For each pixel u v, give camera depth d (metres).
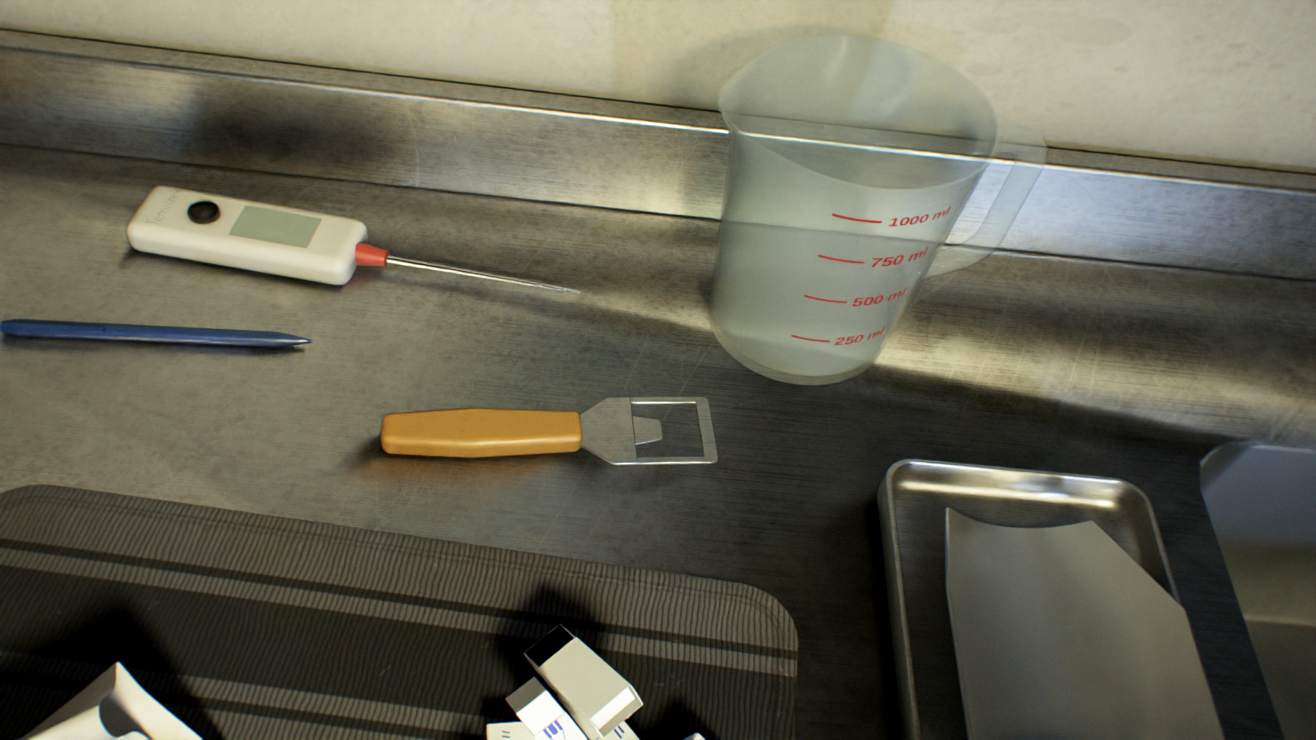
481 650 0.478
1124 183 0.635
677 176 0.644
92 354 0.561
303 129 0.629
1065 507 0.559
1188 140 0.639
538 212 0.661
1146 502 0.543
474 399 0.568
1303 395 0.630
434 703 0.461
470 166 0.645
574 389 0.578
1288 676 0.733
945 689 0.490
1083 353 0.633
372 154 0.641
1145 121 0.630
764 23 0.590
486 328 0.599
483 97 0.612
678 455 0.559
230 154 0.646
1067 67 0.604
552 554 0.515
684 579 0.510
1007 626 0.508
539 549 0.516
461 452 0.537
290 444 0.539
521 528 0.522
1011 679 0.491
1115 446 0.592
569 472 0.545
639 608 0.498
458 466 0.541
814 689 0.487
